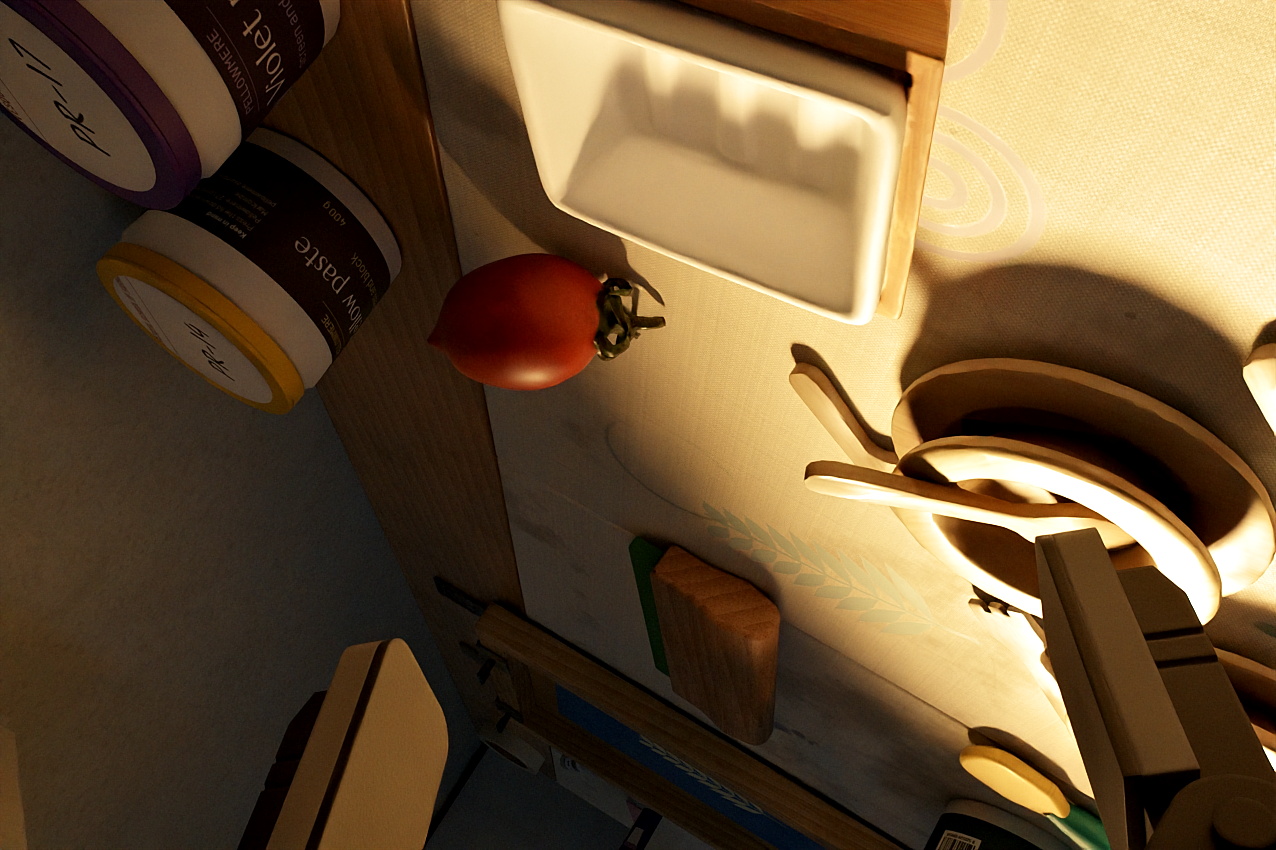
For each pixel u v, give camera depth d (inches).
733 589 26.73
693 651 30.06
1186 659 4.71
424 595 49.32
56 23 13.47
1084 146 11.75
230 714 39.84
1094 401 14.11
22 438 23.55
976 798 30.98
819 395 17.86
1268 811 3.82
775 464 21.29
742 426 20.76
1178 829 3.91
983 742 27.26
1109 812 4.71
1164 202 11.80
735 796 47.17
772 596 26.94
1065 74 11.19
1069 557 5.11
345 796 5.19
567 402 24.14
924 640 24.22
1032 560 17.14
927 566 21.34
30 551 25.60
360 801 5.31
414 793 5.86
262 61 15.51
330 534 39.84
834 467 15.56
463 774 82.33
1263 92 10.29
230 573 34.60
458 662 58.73
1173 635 4.84
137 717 33.90
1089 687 4.57
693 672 31.78
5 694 27.48
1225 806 3.87
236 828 46.00
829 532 22.42
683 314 18.67
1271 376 12.57
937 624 23.18
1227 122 10.70
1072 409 14.46
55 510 25.66
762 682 28.93
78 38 13.60
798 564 24.52
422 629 55.42
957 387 15.36
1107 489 13.81
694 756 40.04
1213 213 11.60
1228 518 14.60
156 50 14.16
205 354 21.57
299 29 15.93
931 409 16.12
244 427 31.10
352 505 40.31
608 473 26.19
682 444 22.77
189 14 14.38
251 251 19.92
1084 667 4.60
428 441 31.51
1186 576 14.46
